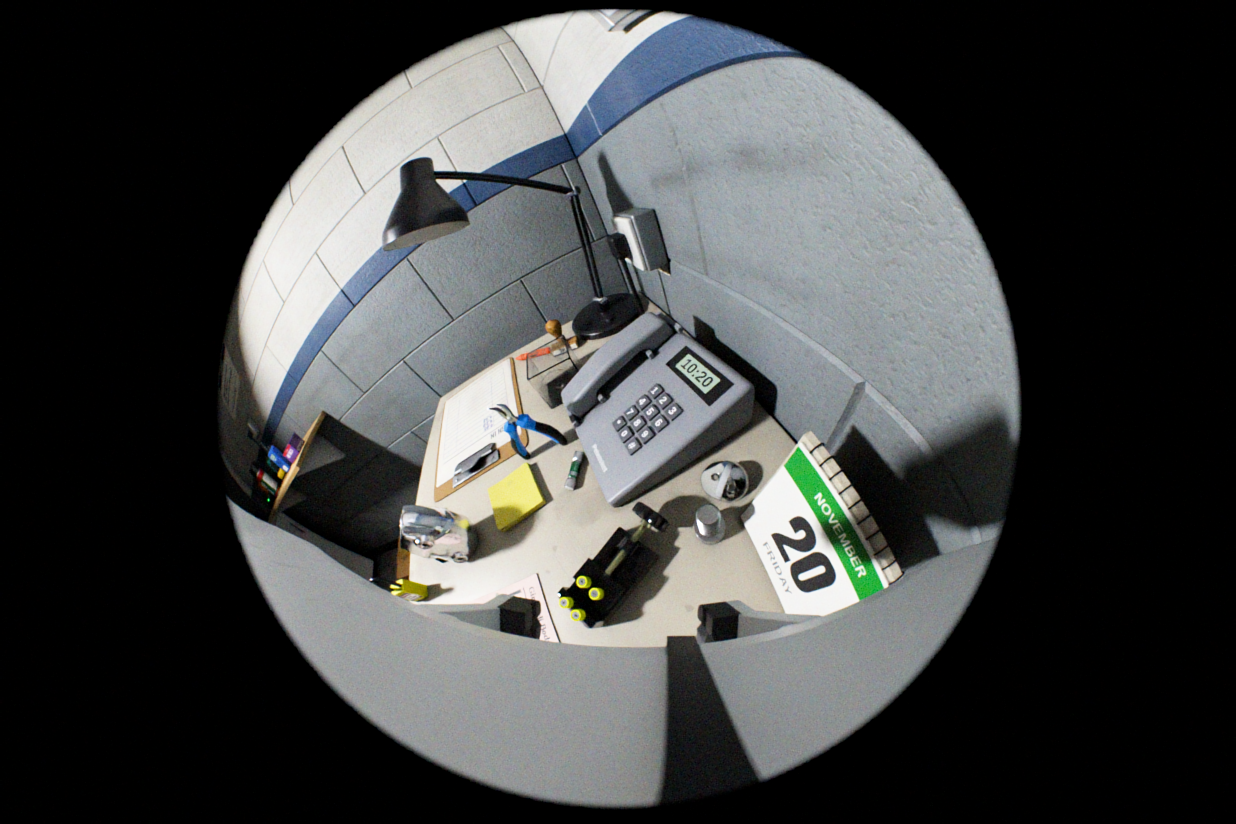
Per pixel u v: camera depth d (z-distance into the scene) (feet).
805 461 0.458
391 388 2.187
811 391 0.679
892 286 0.283
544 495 1.092
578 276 2.153
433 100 0.680
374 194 1.034
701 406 0.870
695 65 0.249
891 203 0.186
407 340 1.962
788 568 0.526
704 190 0.633
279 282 0.873
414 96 0.540
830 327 0.497
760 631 0.168
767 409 1.006
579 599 0.708
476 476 1.297
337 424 2.123
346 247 1.180
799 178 0.331
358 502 3.049
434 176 0.738
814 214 0.362
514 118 1.083
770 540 0.604
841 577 0.350
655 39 0.203
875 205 0.220
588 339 1.759
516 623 0.197
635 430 0.973
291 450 1.405
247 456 1.331
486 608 0.192
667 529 0.837
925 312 0.234
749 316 0.823
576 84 0.674
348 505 3.009
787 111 0.217
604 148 1.000
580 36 0.283
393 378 2.131
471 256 1.733
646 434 0.932
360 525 3.452
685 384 0.950
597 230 1.918
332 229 0.999
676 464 0.907
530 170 1.427
